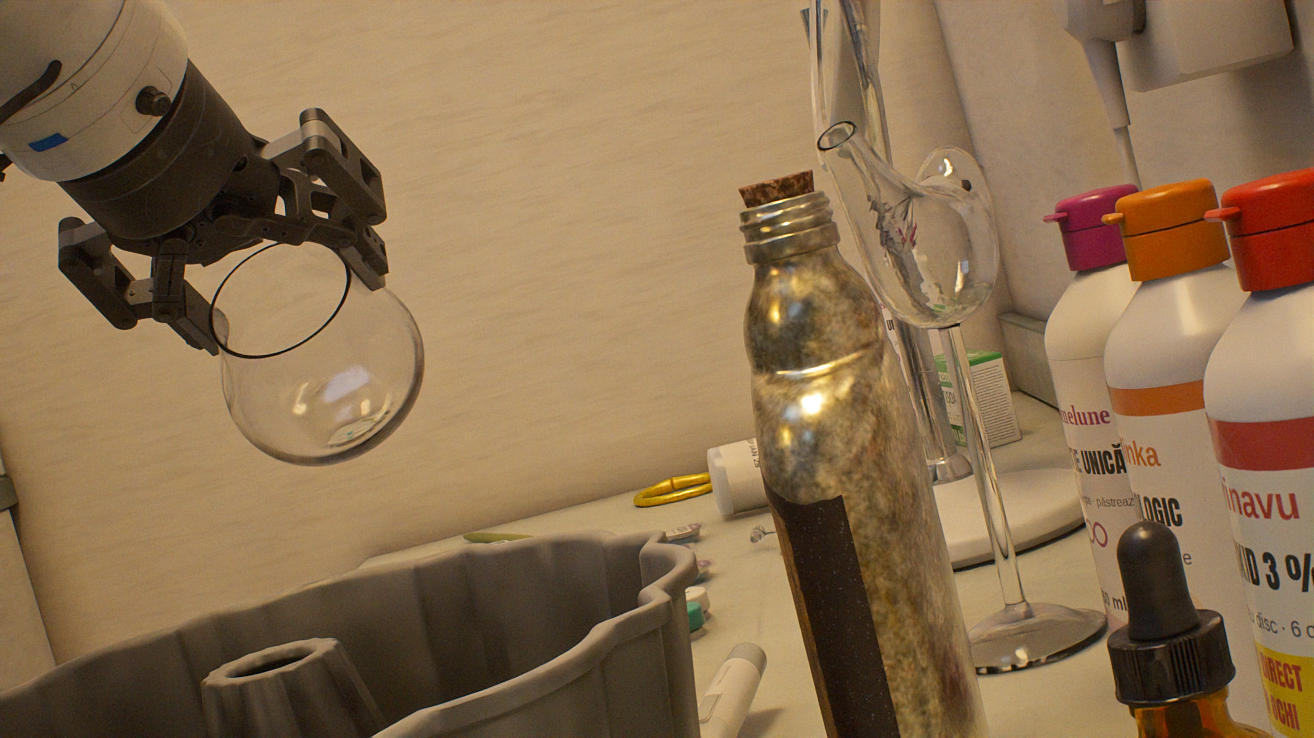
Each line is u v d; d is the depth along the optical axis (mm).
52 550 1436
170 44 673
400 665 648
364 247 800
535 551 623
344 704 515
